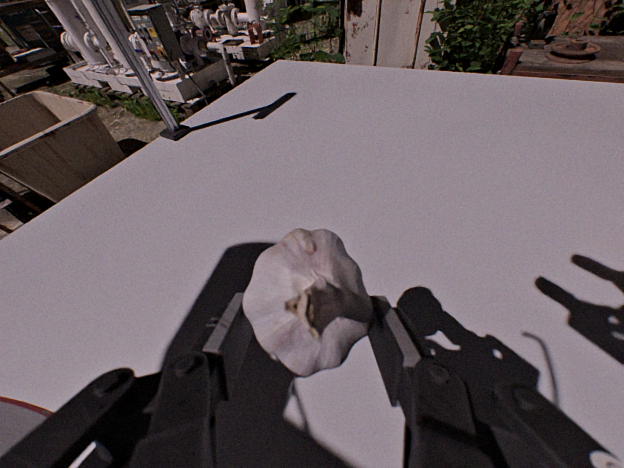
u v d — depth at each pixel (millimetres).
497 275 293
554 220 333
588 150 413
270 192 436
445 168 425
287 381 247
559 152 418
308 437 218
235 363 85
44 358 290
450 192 387
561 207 345
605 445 195
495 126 487
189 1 3232
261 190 442
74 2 2227
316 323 51
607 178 370
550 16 1018
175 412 53
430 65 1280
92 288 347
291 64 862
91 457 60
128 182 506
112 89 2655
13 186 1851
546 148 429
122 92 2556
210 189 461
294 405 234
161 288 334
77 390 264
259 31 2875
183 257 364
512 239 322
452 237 334
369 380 240
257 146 539
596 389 217
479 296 280
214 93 2299
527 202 358
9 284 368
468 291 285
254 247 361
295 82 751
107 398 56
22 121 1698
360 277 90
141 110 2265
